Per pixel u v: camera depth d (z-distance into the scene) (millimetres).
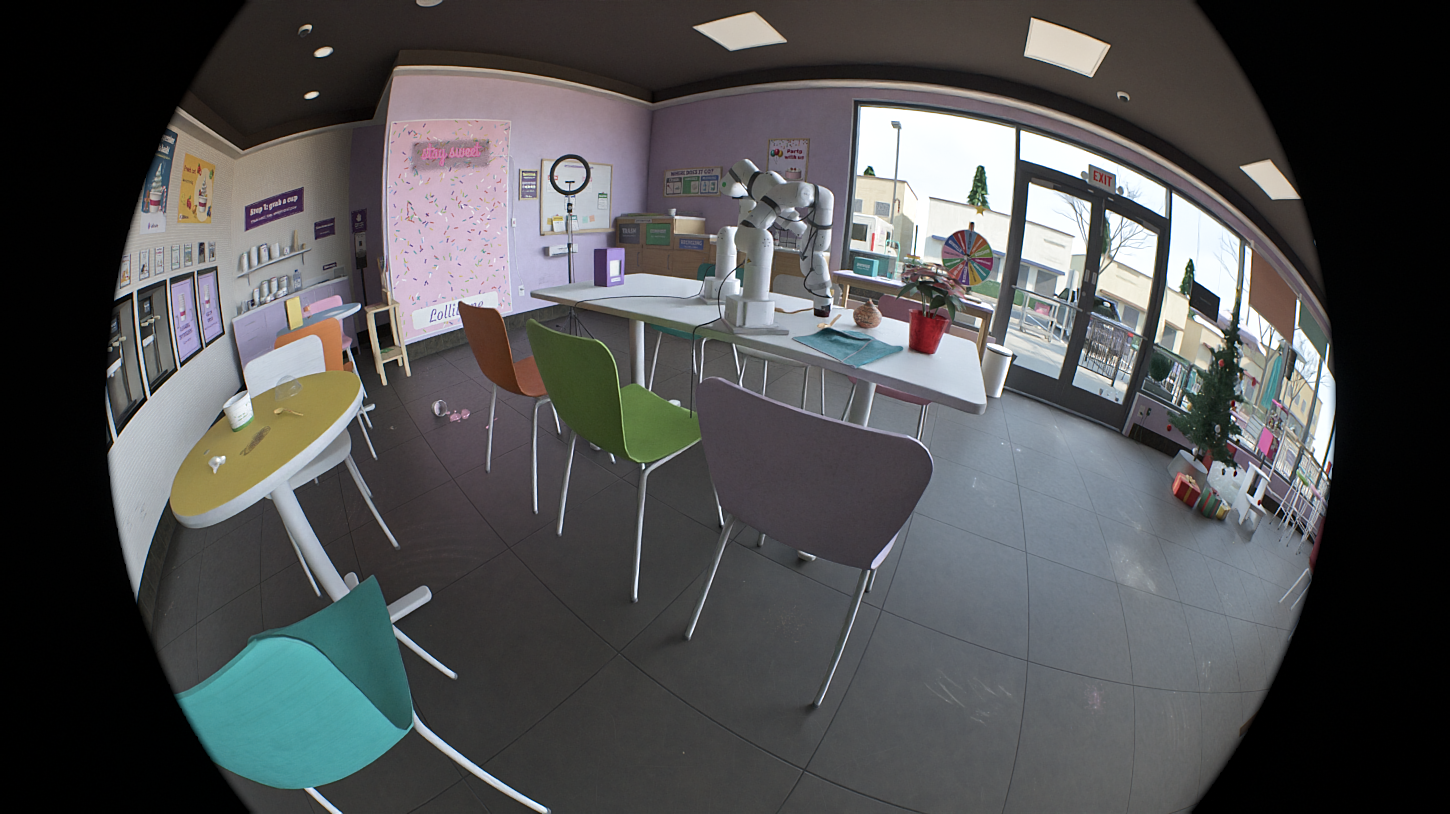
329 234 2509
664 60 2984
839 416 2372
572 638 945
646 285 1828
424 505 1319
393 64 1588
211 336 1083
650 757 658
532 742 629
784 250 3417
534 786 522
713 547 1347
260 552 710
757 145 3738
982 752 574
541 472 1653
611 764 625
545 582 1115
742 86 3357
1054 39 1007
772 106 3457
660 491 1618
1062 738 499
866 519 589
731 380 2790
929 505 1588
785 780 614
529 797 490
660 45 2621
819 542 676
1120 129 1380
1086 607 913
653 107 4146
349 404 558
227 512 213
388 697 324
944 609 1064
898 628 1018
